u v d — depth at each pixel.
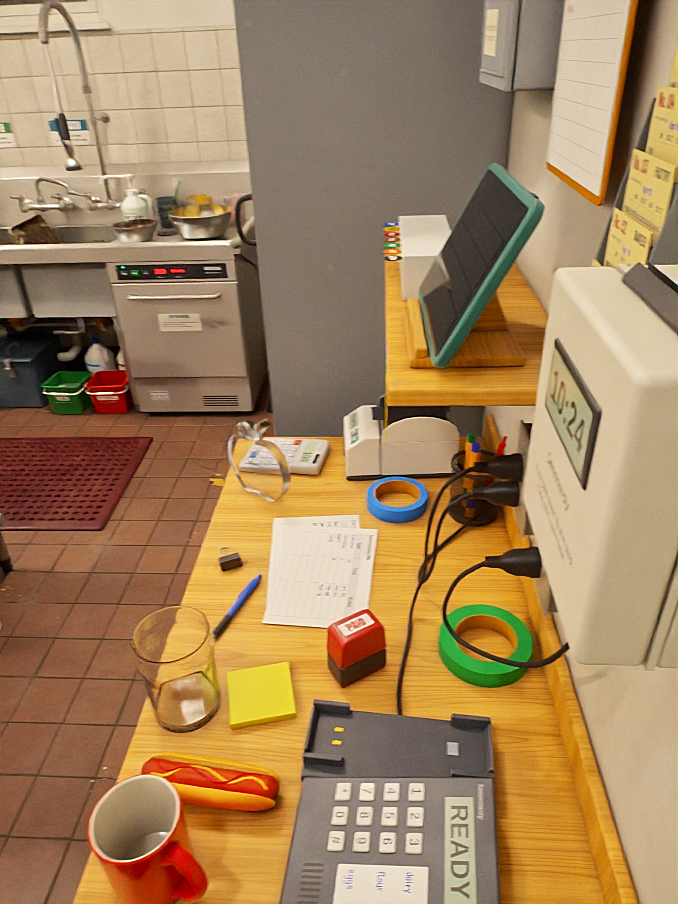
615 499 0.316
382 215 1.180
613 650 0.368
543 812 0.658
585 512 0.356
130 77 3.159
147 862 0.546
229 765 0.682
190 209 3.177
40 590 2.348
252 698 0.775
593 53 0.591
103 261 2.995
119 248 2.959
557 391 0.404
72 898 1.481
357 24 1.030
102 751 1.792
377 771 0.681
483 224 0.707
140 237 3.023
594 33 0.588
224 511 1.111
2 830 1.618
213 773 0.673
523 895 0.595
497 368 0.707
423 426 1.114
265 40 1.049
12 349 3.570
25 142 3.343
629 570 0.337
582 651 0.371
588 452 0.345
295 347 1.325
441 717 0.755
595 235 0.663
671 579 0.342
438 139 1.109
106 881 0.618
